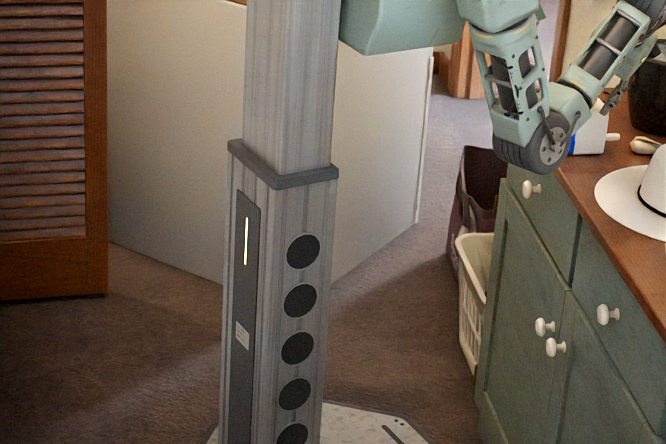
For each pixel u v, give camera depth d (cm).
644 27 222.1
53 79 324.9
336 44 207.8
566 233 248.7
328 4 204.2
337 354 337.4
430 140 458.7
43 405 308.5
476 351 327.9
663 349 205.6
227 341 235.4
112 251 373.6
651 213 232.8
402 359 337.8
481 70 207.5
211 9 334.4
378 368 333.4
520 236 274.4
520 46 201.3
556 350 247.0
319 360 228.8
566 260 248.8
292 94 206.9
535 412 268.0
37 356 325.6
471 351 332.6
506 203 283.9
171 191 360.4
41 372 319.9
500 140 214.1
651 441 208.7
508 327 285.8
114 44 353.7
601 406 232.1
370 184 371.3
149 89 352.7
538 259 263.0
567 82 218.2
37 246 339.6
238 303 227.5
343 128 349.8
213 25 335.6
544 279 259.5
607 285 228.4
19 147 328.1
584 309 239.5
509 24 197.5
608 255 222.7
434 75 512.9
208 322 345.5
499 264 289.6
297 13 201.8
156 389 317.7
